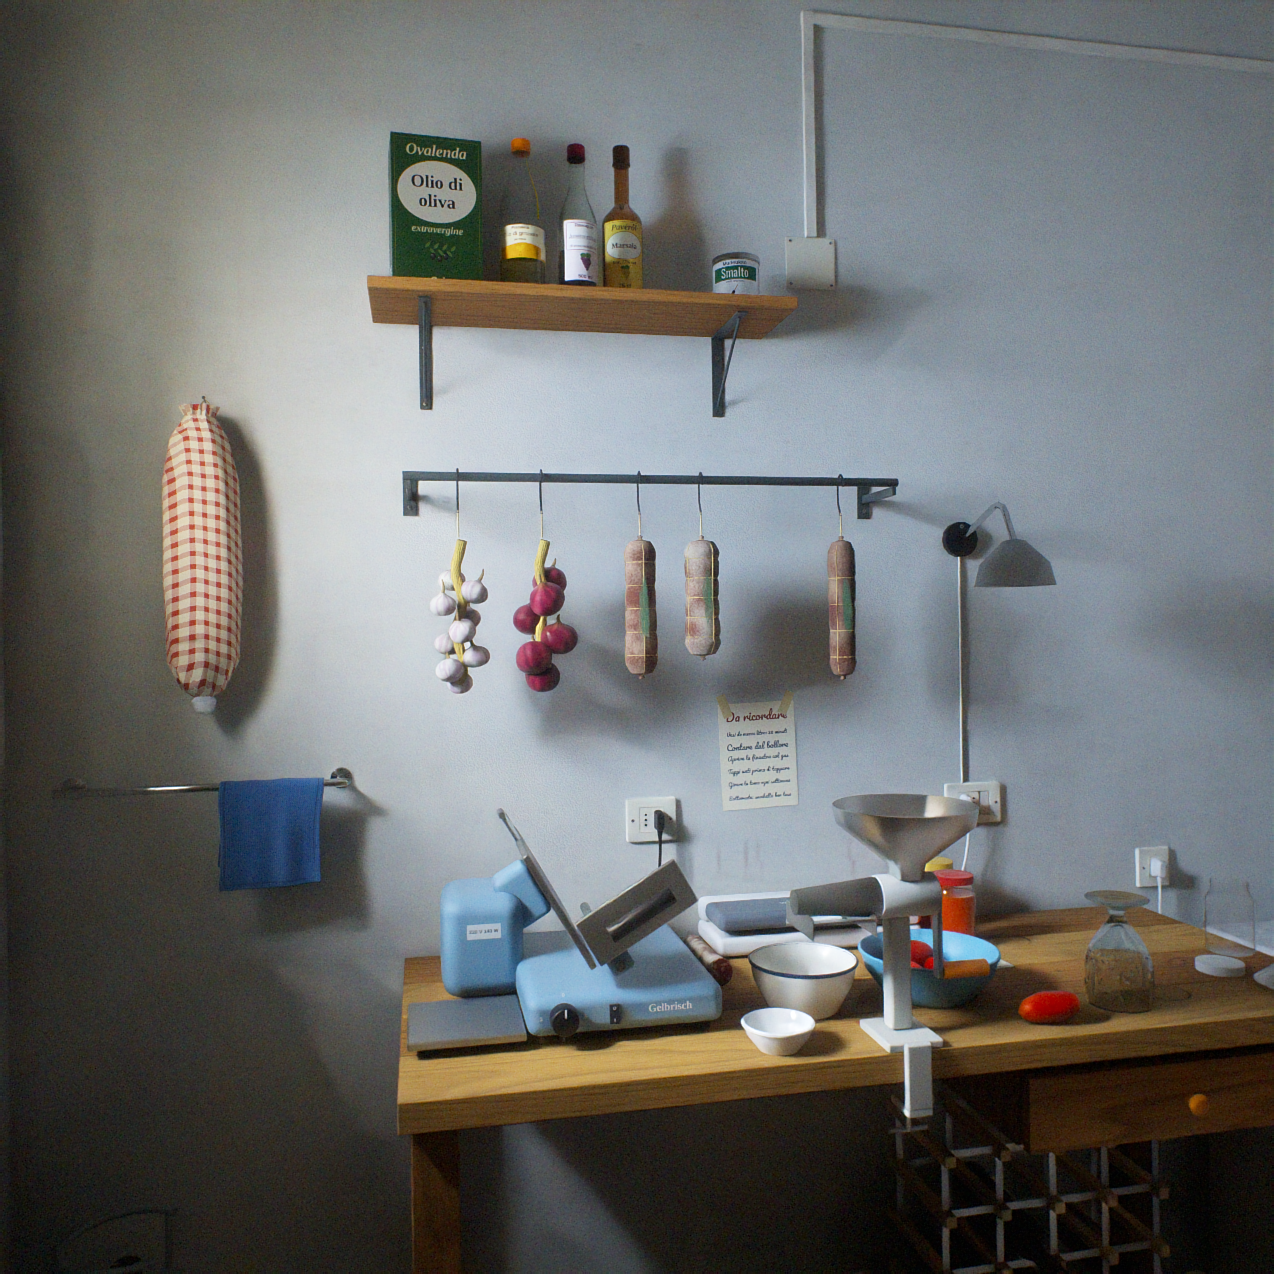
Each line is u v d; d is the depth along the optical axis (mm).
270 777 1823
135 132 1787
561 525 1927
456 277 1763
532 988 1481
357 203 1859
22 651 1747
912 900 1441
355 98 1860
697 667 1976
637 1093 1336
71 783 1755
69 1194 1755
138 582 1783
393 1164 1859
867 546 2045
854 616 1882
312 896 1835
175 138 1800
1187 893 2179
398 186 1739
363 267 1860
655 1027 1511
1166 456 2177
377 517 1862
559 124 1931
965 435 2088
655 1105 1341
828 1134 2020
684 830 1968
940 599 2074
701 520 1843
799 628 2016
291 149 1838
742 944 1817
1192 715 2185
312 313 1843
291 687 1831
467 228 1769
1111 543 2150
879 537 2050
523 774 1910
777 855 2004
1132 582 2159
